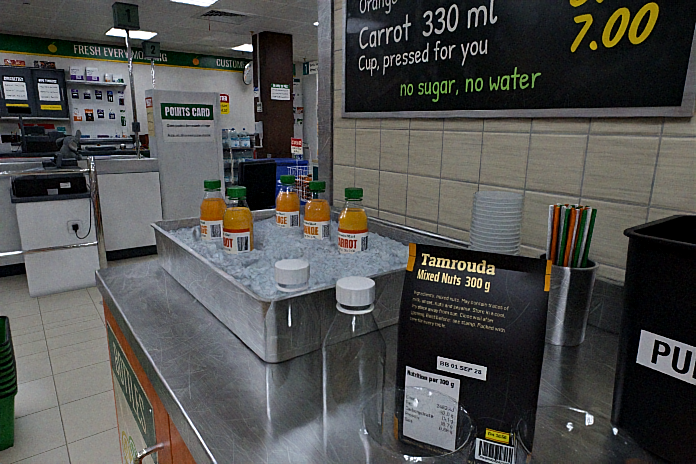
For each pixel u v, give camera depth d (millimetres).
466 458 418
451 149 930
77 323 2752
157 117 4177
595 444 453
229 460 424
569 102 721
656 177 641
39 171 2701
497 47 811
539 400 524
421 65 960
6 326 1735
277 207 1077
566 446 449
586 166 717
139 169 3939
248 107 8161
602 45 671
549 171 767
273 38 5850
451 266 418
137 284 878
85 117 6643
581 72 700
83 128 6655
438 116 936
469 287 405
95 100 6678
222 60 7715
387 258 841
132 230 4001
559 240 657
